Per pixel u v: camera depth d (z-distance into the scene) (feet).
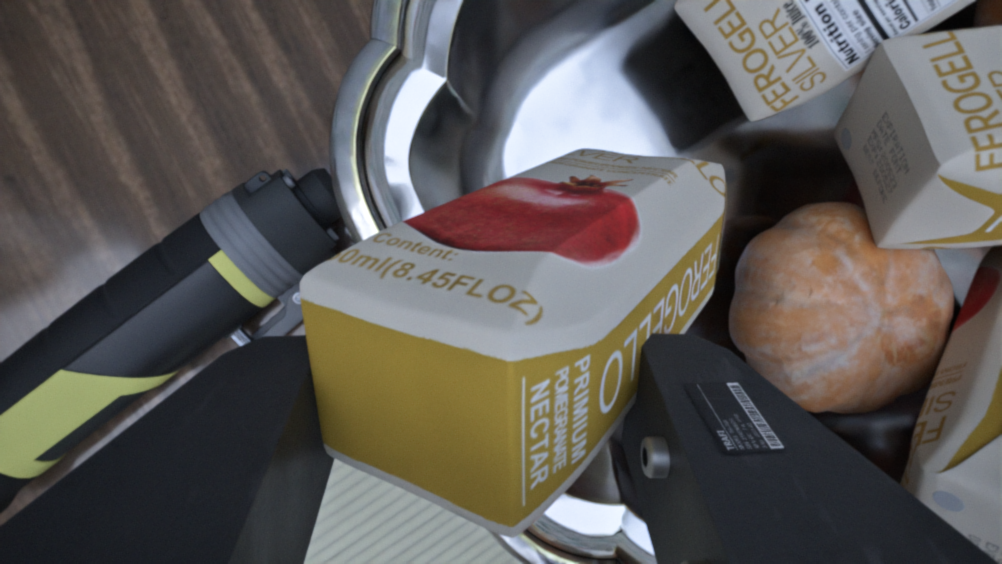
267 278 0.536
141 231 0.587
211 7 0.589
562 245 0.302
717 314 0.639
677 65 0.628
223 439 0.275
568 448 0.293
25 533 0.230
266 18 0.595
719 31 0.528
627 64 0.621
